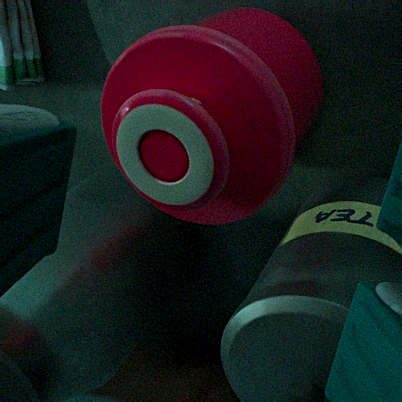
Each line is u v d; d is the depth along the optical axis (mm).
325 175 345
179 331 475
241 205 270
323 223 290
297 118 266
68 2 366
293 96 263
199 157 240
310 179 351
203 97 247
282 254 284
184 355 474
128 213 366
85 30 371
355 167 334
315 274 250
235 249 405
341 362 78
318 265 256
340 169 339
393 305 70
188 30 248
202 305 447
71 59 387
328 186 336
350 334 77
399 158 72
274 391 263
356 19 294
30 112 65
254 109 242
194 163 243
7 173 52
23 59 377
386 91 305
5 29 368
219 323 449
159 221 378
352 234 276
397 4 282
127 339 338
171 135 242
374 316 71
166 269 372
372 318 71
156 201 264
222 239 406
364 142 324
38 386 291
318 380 247
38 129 63
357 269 252
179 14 336
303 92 276
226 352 268
